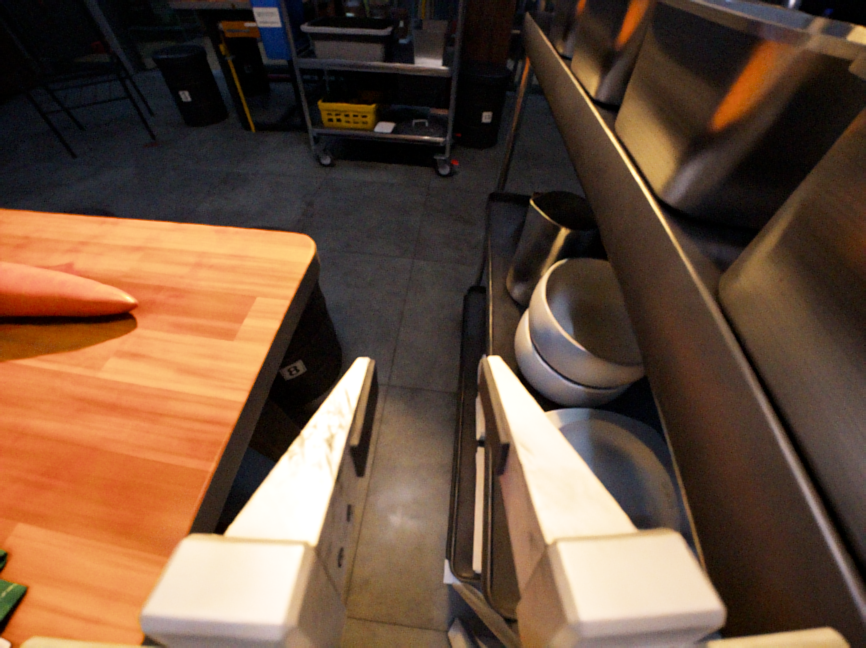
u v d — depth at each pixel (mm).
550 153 2078
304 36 1513
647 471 344
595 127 180
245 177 1735
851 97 104
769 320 101
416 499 824
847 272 78
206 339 266
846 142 80
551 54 287
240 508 785
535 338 381
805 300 89
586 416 363
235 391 239
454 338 1140
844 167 79
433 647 641
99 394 230
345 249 1394
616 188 151
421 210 1592
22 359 244
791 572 58
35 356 246
